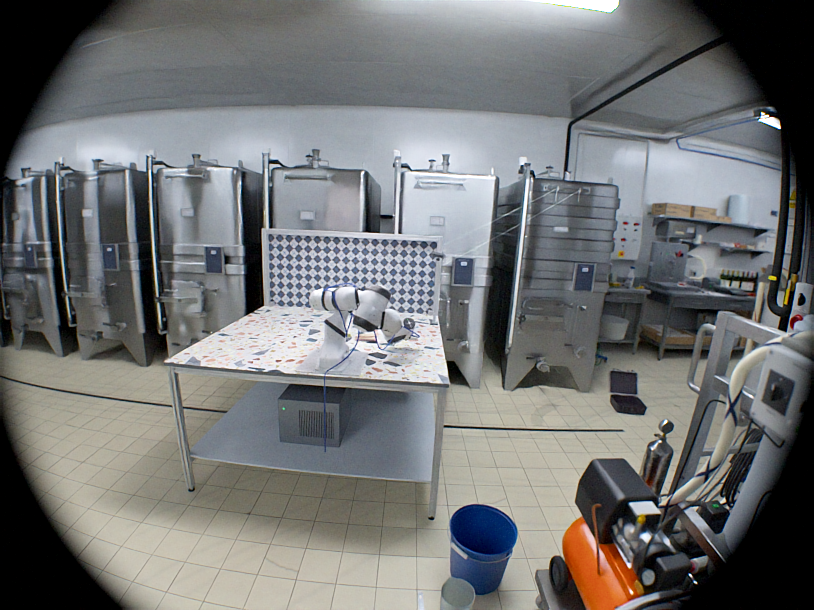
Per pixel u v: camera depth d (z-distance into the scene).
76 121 4.596
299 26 2.497
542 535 1.782
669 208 4.380
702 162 4.537
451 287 3.276
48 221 3.277
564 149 4.582
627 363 4.290
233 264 3.269
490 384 3.605
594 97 3.596
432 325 2.657
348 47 2.854
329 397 2.131
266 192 3.098
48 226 3.285
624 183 4.645
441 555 1.660
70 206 3.199
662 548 0.907
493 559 1.375
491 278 3.256
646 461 1.332
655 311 5.001
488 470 2.314
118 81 3.342
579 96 3.609
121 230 3.240
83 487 1.825
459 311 3.321
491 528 1.634
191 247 3.237
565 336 3.345
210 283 3.327
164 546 1.556
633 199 4.684
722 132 4.030
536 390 3.507
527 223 3.121
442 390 1.730
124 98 3.914
